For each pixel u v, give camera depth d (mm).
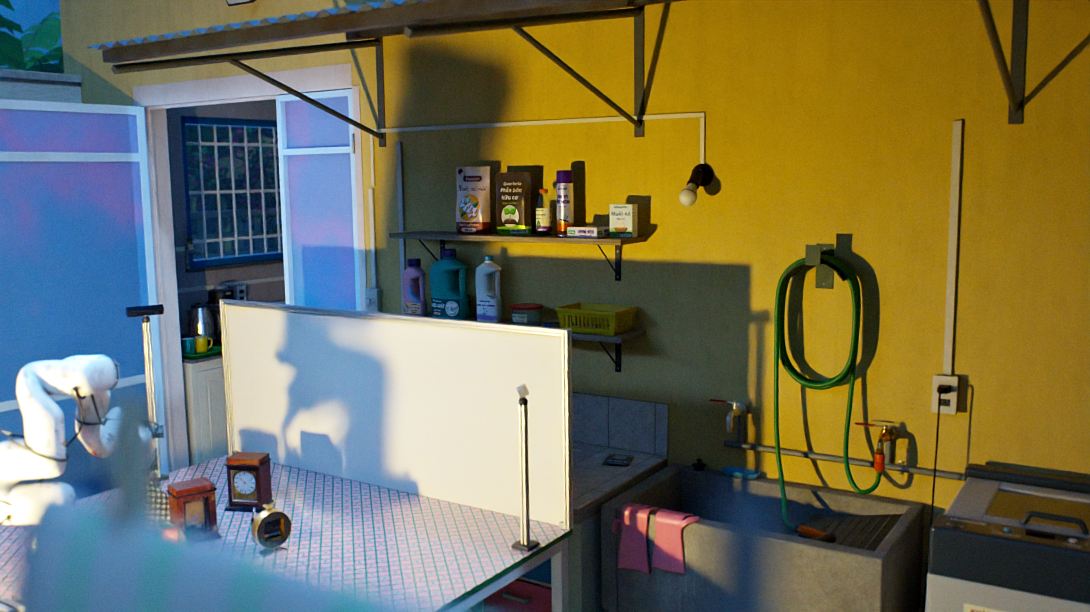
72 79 5273
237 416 3753
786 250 3254
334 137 4370
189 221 6019
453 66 3919
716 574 241
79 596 388
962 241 2947
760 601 247
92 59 5245
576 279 3721
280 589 336
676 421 3559
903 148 3009
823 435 3260
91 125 4799
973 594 2442
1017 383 2909
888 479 3158
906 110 2990
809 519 3254
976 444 2995
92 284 4858
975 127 2888
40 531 410
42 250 4631
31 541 412
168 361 5310
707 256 3413
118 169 4937
